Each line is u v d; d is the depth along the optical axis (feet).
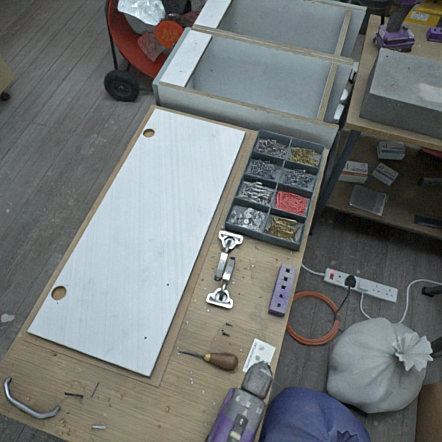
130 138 7.099
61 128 7.197
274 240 3.109
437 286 5.331
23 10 8.979
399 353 4.067
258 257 3.117
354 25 4.592
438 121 3.533
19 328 5.350
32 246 5.977
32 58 8.166
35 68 8.012
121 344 2.693
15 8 9.035
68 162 6.803
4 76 6.900
